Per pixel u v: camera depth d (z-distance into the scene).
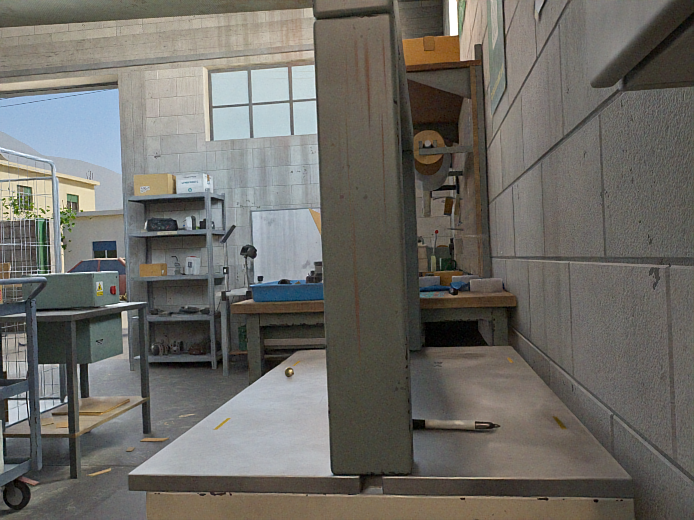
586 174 0.836
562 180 0.985
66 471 2.914
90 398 3.556
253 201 5.984
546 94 1.080
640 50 0.253
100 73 6.201
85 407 3.267
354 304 0.625
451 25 4.432
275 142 5.951
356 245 0.625
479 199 2.155
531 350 1.359
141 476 0.658
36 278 2.406
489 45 1.902
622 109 0.675
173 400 4.360
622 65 0.273
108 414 3.149
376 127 0.621
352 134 0.625
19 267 9.883
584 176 0.847
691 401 0.523
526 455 0.668
